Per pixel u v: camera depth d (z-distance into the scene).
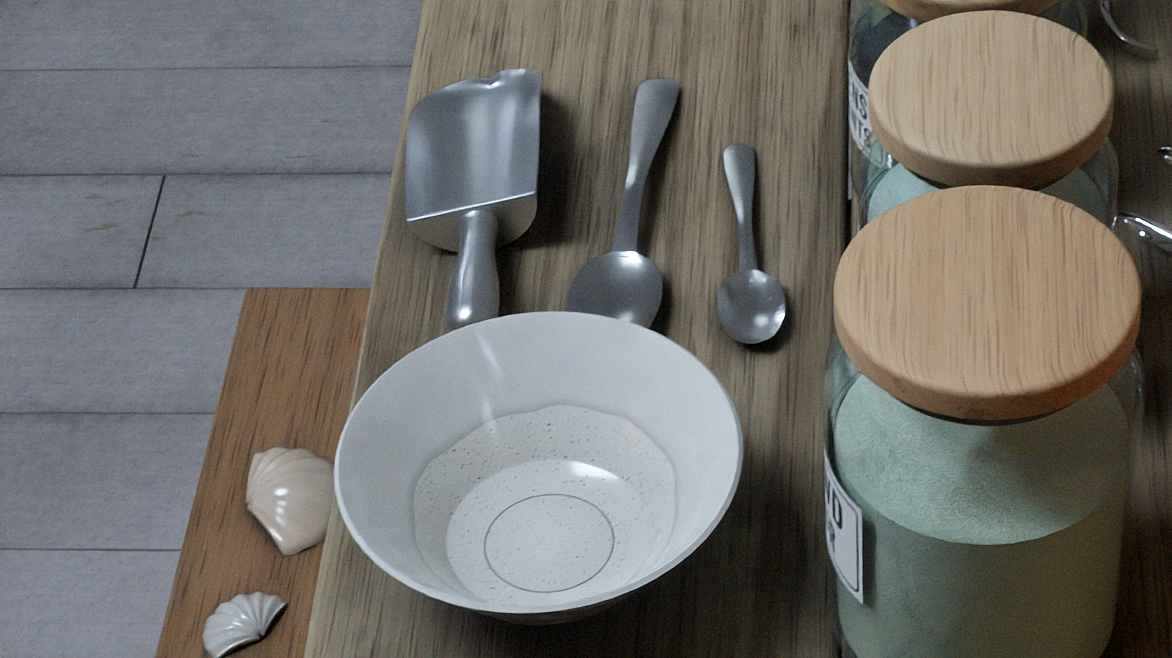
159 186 2.455
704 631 1.095
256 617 1.499
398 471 1.105
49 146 2.505
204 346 2.310
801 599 1.102
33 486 2.214
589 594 1.089
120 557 2.155
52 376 2.299
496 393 1.132
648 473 1.117
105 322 2.340
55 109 2.541
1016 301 0.960
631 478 1.124
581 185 1.283
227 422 1.616
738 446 1.070
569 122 1.315
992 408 0.937
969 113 1.060
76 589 2.135
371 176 2.443
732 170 1.275
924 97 1.069
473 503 1.126
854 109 1.224
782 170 1.280
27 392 2.288
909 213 0.995
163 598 2.122
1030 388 0.933
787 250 1.242
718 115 1.310
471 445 1.130
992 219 0.989
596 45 1.353
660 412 1.115
